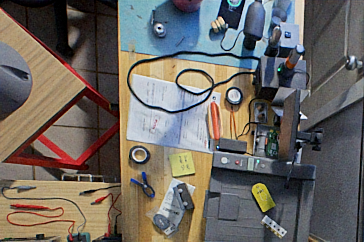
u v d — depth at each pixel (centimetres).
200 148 105.2
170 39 99.1
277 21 107.9
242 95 105.3
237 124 108.0
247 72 104.5
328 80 140.8
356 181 106.2
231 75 105.8
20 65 94.8
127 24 95.3
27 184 109.8
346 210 113.9
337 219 121.9
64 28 148.0
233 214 94.5
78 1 156.7
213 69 104.0
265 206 96.7
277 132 107.3
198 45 101.7
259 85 98.6
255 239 97.7
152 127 100.3
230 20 102.9
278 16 107.6
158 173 102.2
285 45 100.8
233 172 93.7
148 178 101.5
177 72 100.9
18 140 99.2
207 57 102.8
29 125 99.6
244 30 92.0
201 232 108.1
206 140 105.5
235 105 107.1
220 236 94.4
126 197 100.2
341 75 126.7
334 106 122.9
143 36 96.9
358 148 105.0
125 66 96.5
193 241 107.6
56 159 132.1
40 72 99.1
